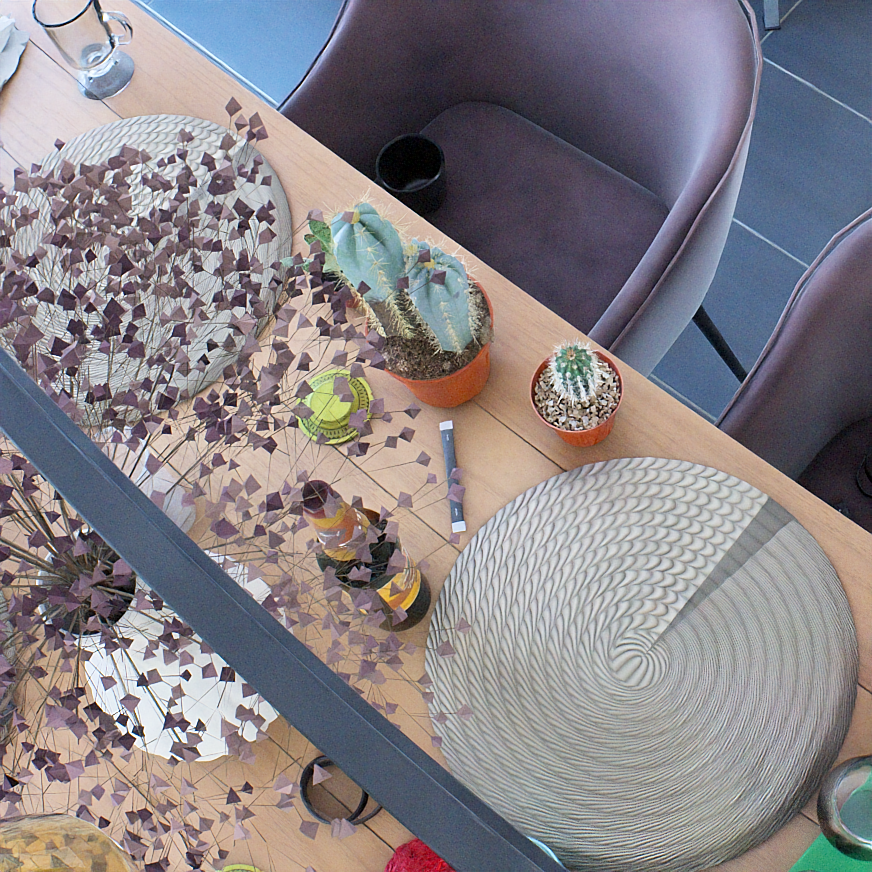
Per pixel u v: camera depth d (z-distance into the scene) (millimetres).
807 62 2433
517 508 1206
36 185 783
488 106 1813
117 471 564
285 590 774
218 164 1423
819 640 1132
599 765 1078
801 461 1513
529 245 1692
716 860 1032
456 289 1105
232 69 2470
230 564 691
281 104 1621
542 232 1701
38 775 1072
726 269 2208
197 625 271
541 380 1209
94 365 1293
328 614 760
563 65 1709
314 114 1630
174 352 814
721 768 1074
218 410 826
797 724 1093
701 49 1522
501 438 1248
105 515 284
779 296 2178
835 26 2477
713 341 1922
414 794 251
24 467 647
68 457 292
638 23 1586
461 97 1810
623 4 1584
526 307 1322
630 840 1043
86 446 571
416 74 1746
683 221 1466
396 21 1673
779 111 2376
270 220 933
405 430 855
